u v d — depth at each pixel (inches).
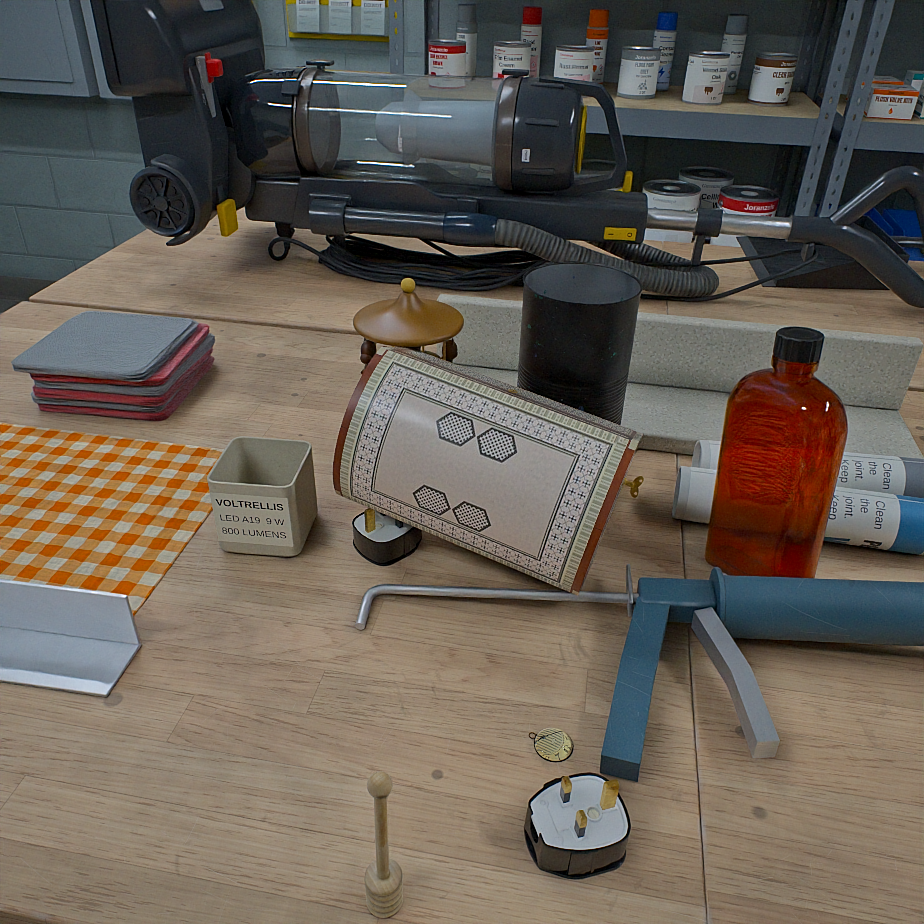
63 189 122.81
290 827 18.64
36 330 41.21
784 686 22.52
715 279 46.06
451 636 23.85
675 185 94.97
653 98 90.87
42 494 29.27
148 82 40.52
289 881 17.58
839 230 43.57
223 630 23.84
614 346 26.29
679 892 17.57
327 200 45.22
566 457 22.45
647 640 22.28
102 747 20.35
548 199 44.72
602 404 27.41
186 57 41.09
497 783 19.74
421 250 53.02
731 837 18.68
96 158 119.20
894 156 99.49
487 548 23.90
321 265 50.21
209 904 17.13
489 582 25.88
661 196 91.69
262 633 23.78
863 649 23.77
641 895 17.50
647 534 28.16
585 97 90.23
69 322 36.32
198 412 34.58
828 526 27.00
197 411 34.65
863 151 99.82
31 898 17.15
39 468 30.68
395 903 16.90
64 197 123.51
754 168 103.19
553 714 21.53
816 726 21.39
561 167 42.72
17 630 23.50
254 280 47.79
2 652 22.78
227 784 19.55
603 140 104.73
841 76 80.34
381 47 103.60
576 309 25.32
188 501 29.12
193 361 35.62
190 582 25.57
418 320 26.99
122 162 118.74
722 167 103.83
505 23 99.48
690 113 84.77
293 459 27.70
